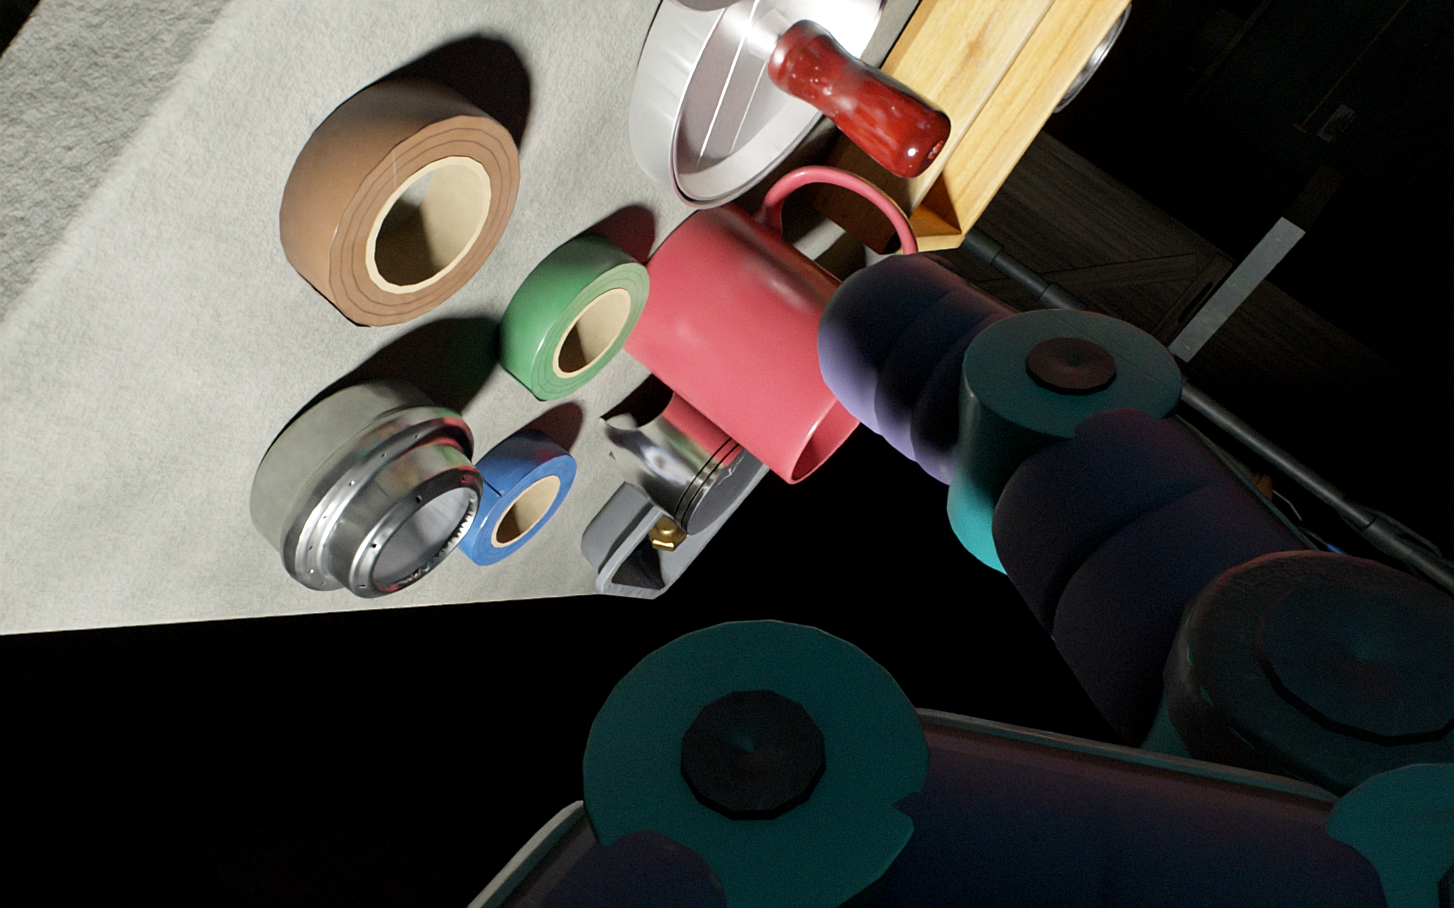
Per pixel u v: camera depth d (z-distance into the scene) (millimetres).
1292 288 7189
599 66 297
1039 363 73
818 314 397
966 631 7085
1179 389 71
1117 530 64
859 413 87
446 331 328
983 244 1384
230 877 2377
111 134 199
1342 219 7146
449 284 277
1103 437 67
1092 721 6853
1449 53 7068
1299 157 6306
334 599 392
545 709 3761
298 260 242
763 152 397
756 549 6286
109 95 199
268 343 264
